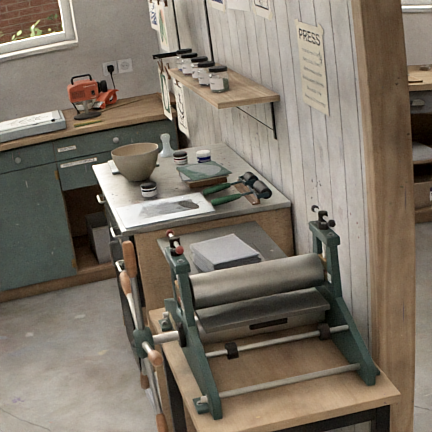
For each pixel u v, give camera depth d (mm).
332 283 2132
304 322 2220
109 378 3699
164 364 2582
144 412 3433
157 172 3180
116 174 3232
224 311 2167
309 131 2364
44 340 4093
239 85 2737
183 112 3529
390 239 2064
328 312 2226
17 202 4211
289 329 2338
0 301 4552
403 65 1816
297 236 2779
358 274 2277
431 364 3460
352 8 1767
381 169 1956
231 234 2451
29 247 4357
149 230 2681
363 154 2006
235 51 2911
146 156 3021
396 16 1744
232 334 2193
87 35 4345
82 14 4270
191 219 2688
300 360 2190
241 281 2118
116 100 4561
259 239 2554
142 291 2814
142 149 3161
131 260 2055
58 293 4545
